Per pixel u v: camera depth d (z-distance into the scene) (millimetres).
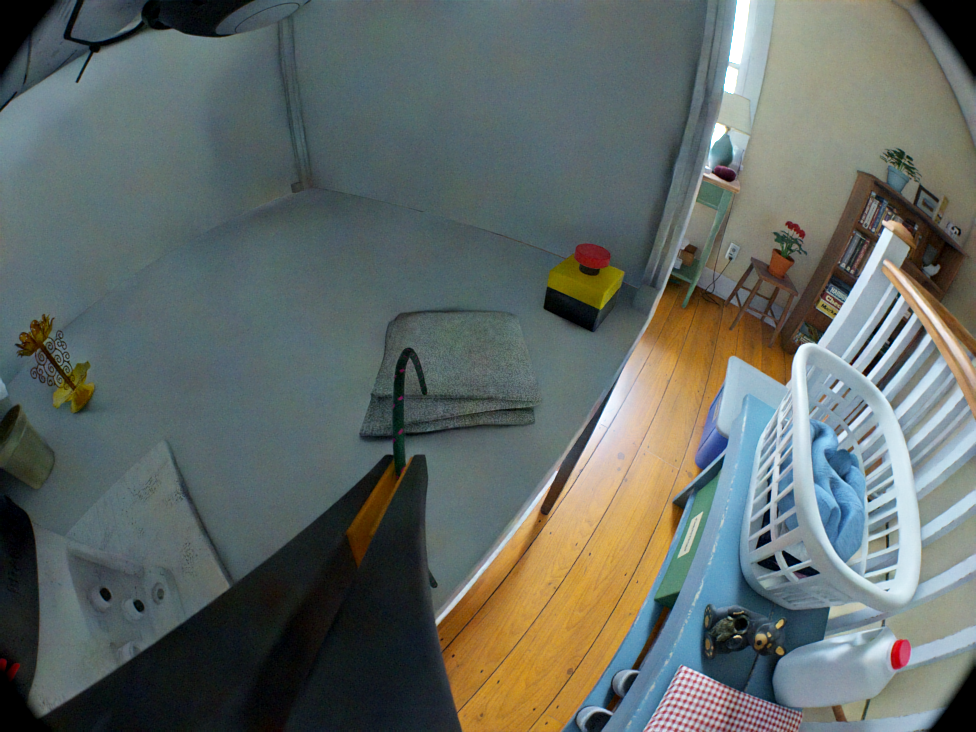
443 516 221
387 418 258
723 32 160
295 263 470
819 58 657
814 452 439
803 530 275
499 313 351
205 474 221
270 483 225
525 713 564
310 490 226
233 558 178
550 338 356
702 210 1739
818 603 284
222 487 216
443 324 335
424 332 324
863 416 536
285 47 486
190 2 53
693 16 178
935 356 745
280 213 659
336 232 551
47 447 173
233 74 451
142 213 461
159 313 386
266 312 379
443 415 263
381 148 573
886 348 1067
